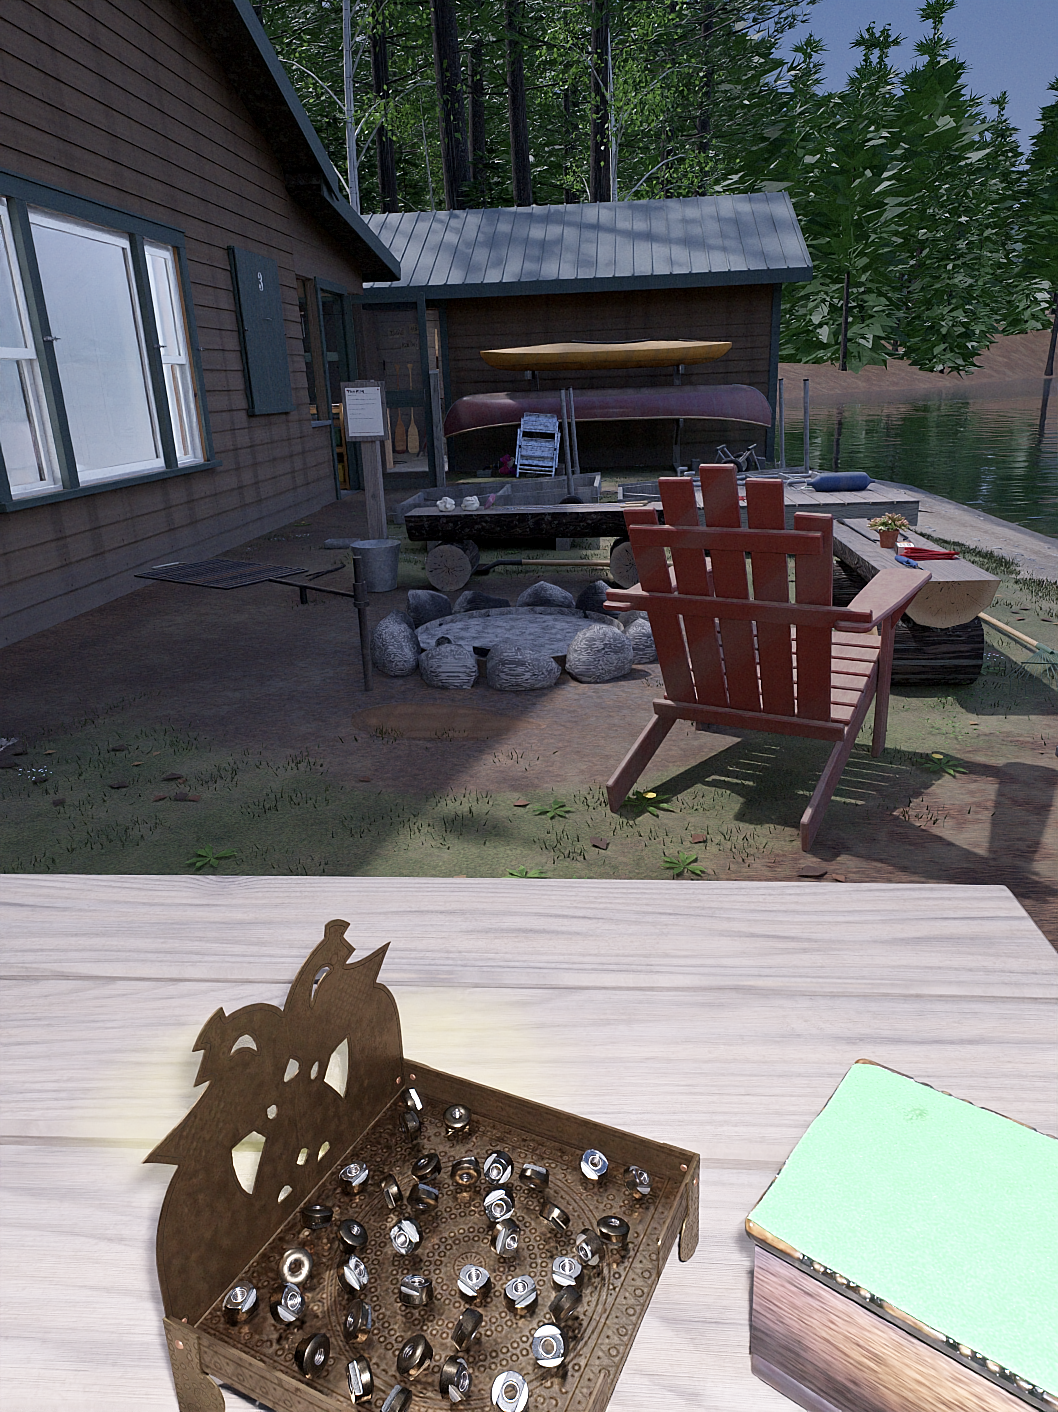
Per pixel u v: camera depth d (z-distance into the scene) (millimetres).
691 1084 551
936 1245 351
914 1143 397
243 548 7214
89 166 5392
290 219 8745
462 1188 443
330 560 6593
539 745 3121
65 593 5115
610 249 12364
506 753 3064
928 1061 563
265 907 754
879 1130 404
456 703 3560
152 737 3323
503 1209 424
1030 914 2073
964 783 2727
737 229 12525
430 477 10860
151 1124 537
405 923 724
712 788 2751
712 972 652
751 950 675
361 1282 391
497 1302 389
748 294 11973
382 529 5729
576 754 3035
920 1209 366
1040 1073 551
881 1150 394
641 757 2726
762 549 2284
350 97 17208
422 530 5439
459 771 2936
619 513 5287
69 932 730
